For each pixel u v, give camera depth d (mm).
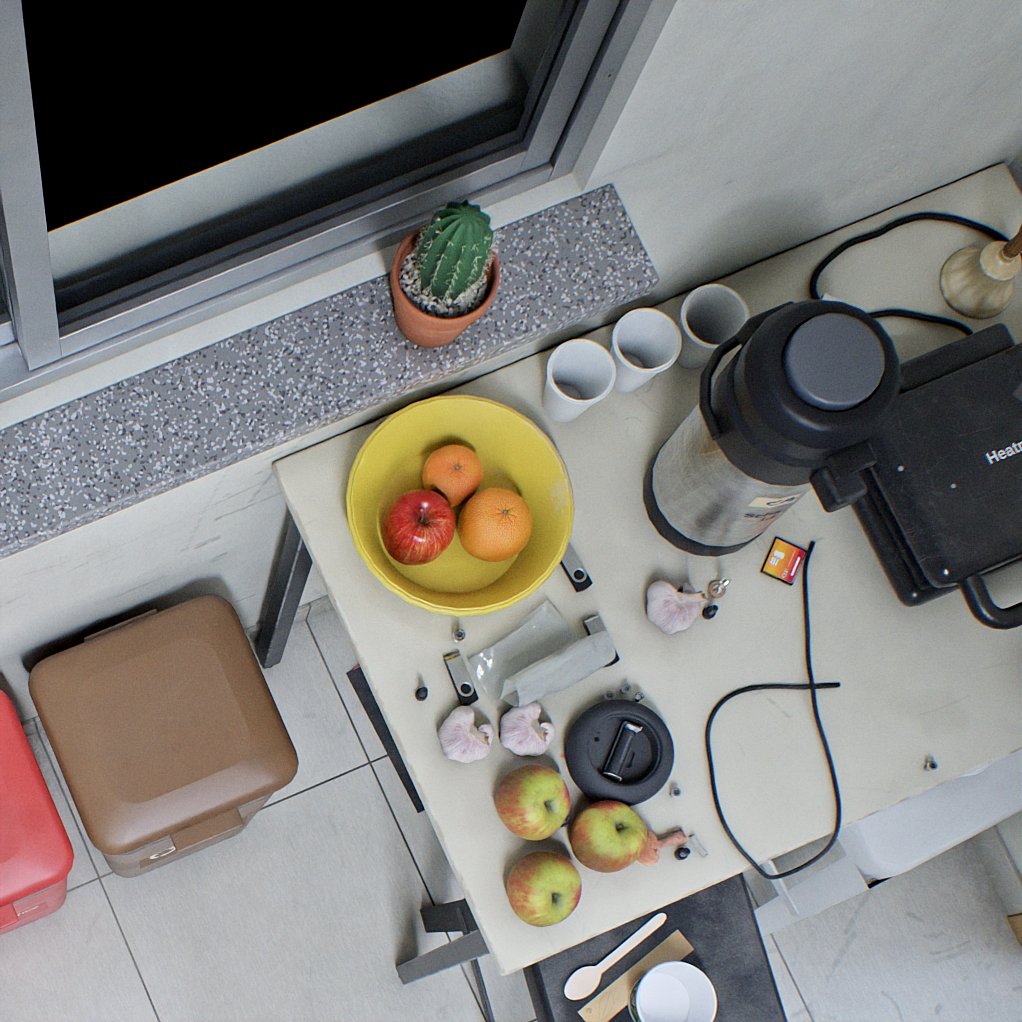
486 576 1725
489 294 1325
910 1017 2405
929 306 1777
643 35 1226
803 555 1730
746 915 1975
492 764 1697
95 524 1712
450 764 1697
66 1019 2401
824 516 1740
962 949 2420
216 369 1394
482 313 1331
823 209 1717
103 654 1984
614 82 1293
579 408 1701
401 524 1666
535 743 1666
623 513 1740
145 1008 2404
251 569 2127
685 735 1703
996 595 1727
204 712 1969
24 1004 2404
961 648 1718
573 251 1411
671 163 1438
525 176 1394
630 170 1416
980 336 1675
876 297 1778
